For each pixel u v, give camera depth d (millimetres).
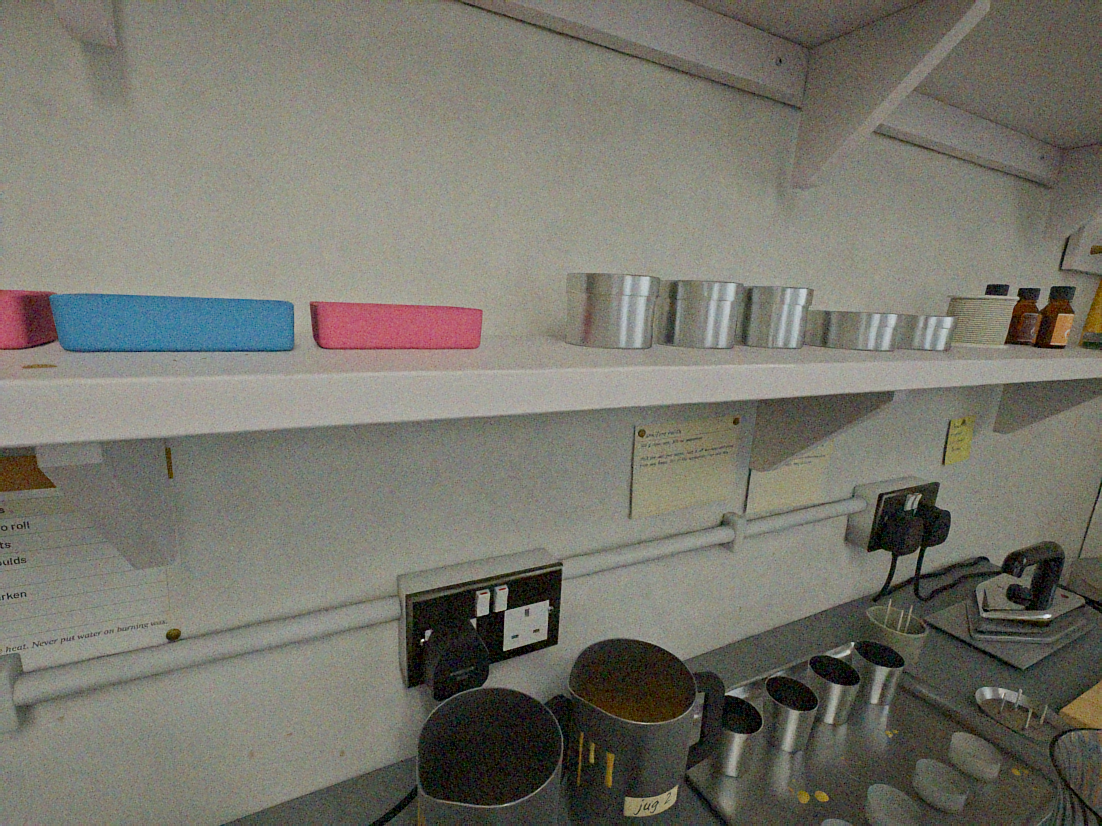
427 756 381
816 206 589
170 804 412
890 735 548
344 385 207
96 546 349
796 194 571
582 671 462
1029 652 689
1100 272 915
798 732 513
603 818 409
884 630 665
